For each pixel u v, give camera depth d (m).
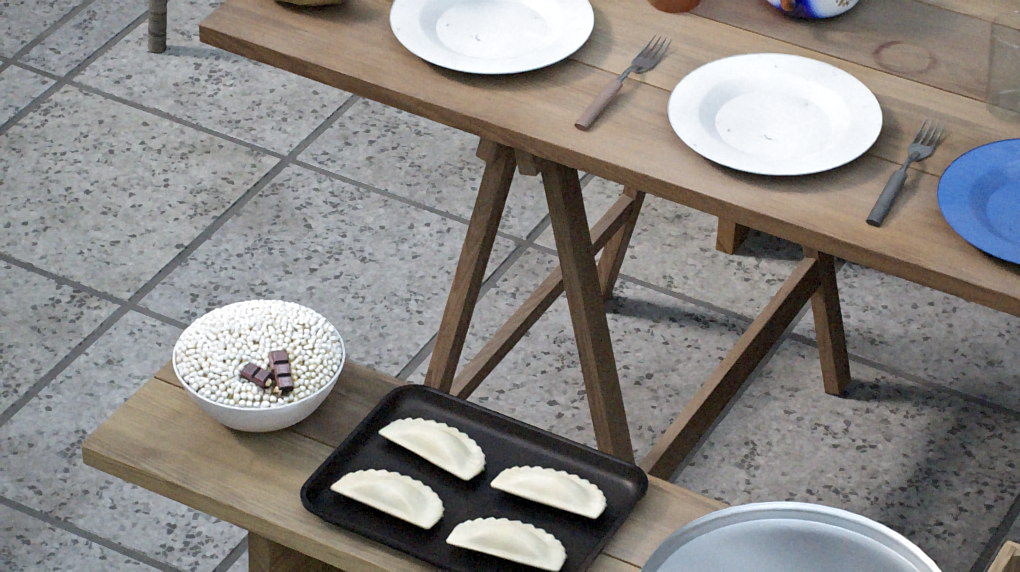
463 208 4.045
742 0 3.109
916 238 2.770
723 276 3.933
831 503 3.565
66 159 4.123
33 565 3.451
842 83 2.951
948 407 3.718
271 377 2.897
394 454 2.941
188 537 3.494
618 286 3.909
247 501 2.884
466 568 2.808
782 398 3.726
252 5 3.082
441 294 3.888
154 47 4.340
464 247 3.146
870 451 3.645
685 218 4.038
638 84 2.975
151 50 4.345
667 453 3.323
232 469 2.922
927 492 3.585
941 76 2.996
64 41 4.368
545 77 2.982
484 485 2.906
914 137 2.906
